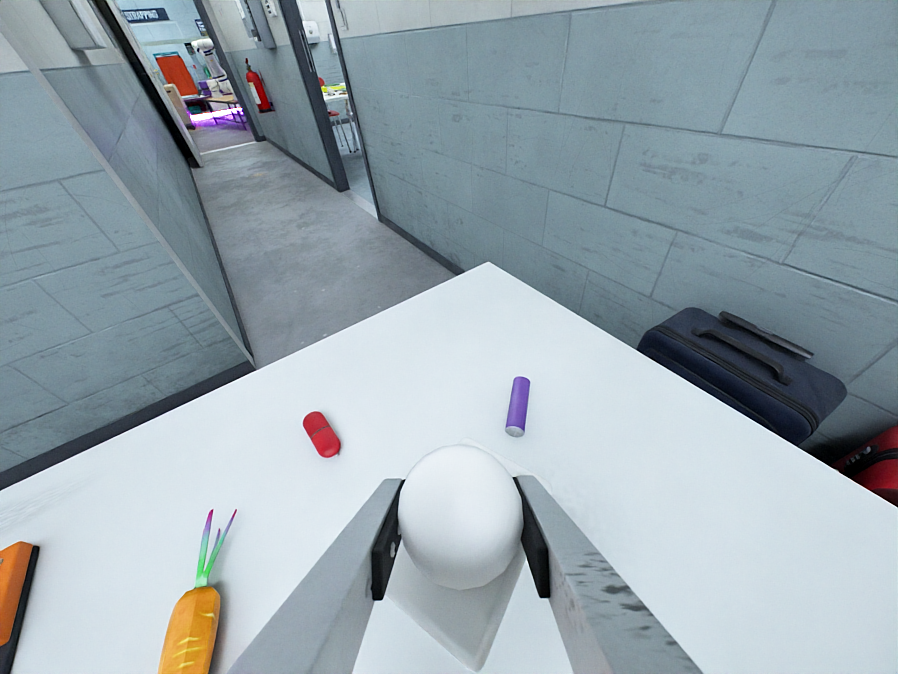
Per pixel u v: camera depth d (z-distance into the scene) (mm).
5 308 974
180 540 278
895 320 624
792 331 762
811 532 246
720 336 752
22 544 271
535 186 1197
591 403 343
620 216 981
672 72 732
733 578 230
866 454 636
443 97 1391
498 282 516
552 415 336
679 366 784
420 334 442
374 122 2007
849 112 561
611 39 799
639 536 253
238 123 6924
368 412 357
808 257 684
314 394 381
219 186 3753
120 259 1066
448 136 1480
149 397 1342
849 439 765
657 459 295
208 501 300
